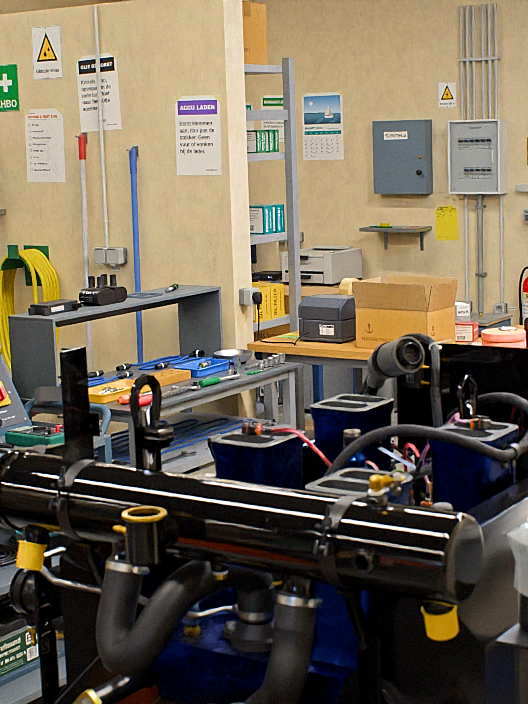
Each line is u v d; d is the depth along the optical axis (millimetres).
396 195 8490
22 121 5680
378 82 8443
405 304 4869
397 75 8363
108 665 1741
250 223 5669
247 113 5405
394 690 1688
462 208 8255
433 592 1517
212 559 1695
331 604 1746
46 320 4437
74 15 5443
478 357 2404
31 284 5783
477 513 1849
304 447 2287
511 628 1624
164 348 5439
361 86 8512
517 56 7917
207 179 5201
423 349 2338
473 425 2031
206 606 1979
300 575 1624
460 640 1625
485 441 1968
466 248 8261
